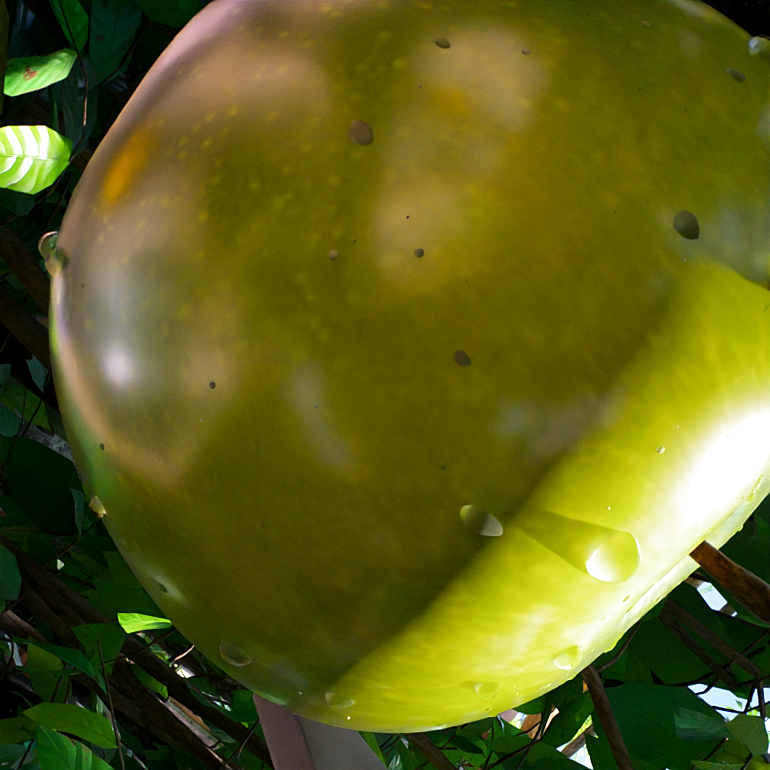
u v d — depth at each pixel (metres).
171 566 0.165
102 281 0.163
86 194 0.169
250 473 0.153
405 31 0.152
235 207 0.153
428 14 0.153
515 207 0.145
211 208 0.154
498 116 0.147
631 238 0.146
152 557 0.167
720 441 0.151
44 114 1.713
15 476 2.642
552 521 0.150
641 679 2.403
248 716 1.884
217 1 0.168
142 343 0.158
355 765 0.192
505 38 0.151
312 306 0.148
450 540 0.150
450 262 0.145
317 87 0.151
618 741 1.716
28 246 1.718
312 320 0.148
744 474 0.156
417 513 0.149
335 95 0.150
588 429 0.147
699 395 0.149
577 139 0.147
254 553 0.156
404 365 0.146
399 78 0.149
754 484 0.159
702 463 0.151
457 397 0.146
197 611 0.167
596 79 0.150
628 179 0.146
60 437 3.603
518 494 0.148
